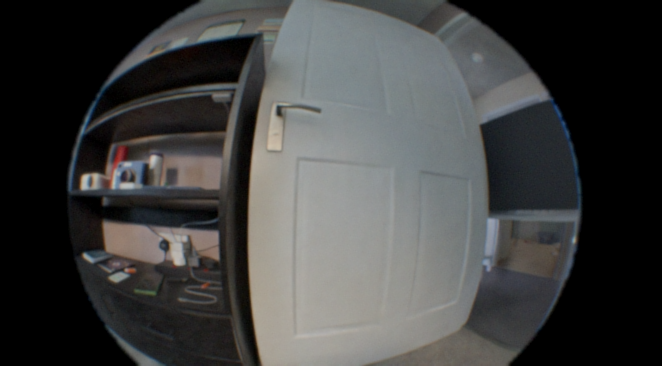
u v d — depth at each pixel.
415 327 0.612
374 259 0.569
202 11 0.533
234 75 0.602
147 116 0.421
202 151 0.706
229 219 0.404
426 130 0.630
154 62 0.348
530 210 0.591
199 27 0.650
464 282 0.677
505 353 0.304
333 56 0.554
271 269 0.496
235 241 0.457
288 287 0.505
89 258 0.302
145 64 0.324
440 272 0.638
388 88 0.598
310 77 0.538
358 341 0.553
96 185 0.358
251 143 0.602
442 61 0.704
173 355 0.301
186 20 0.563
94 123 0.256
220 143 0.722
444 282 0.645
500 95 1.345
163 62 0.378
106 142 0.482
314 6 0.542
